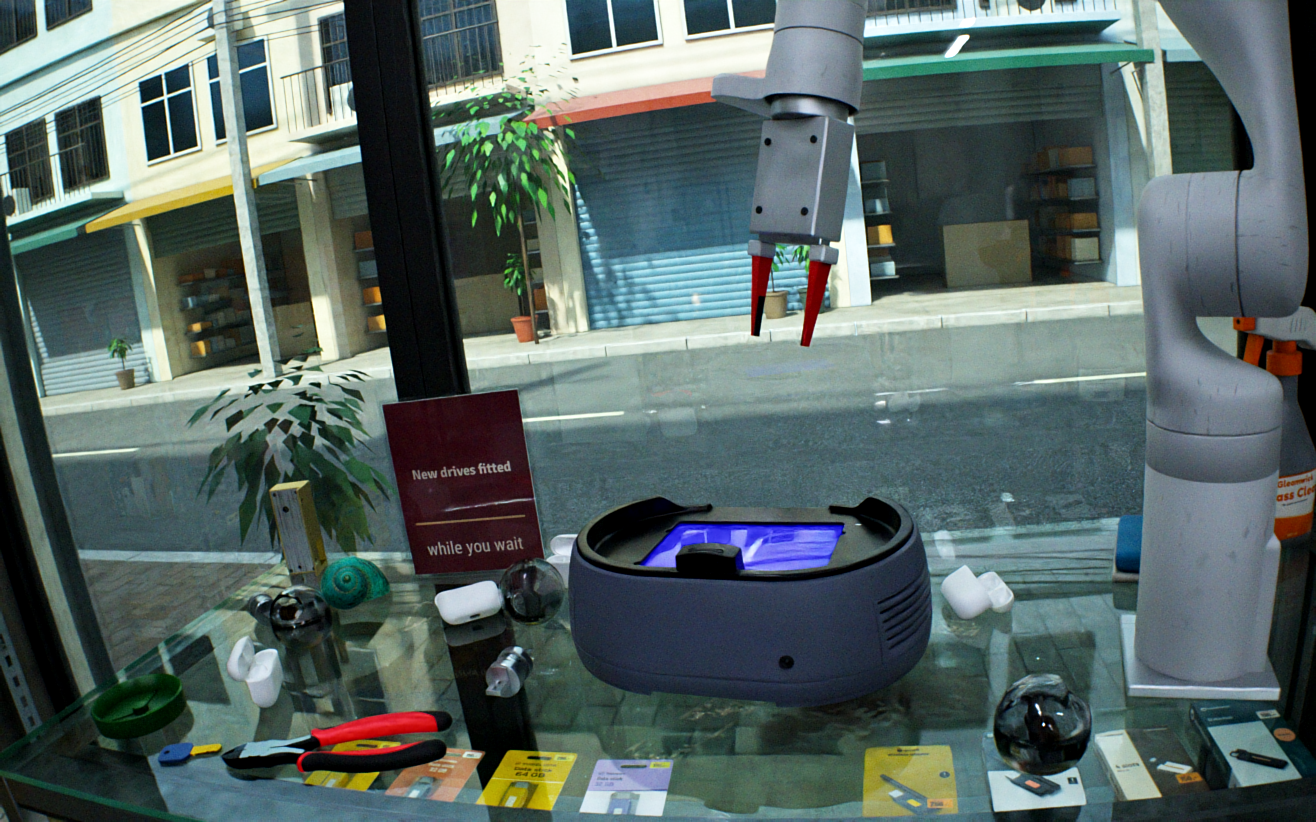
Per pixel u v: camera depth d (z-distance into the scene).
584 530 0.690
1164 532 0.488
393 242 1.073
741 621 0.560
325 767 0.536
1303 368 0.844
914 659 0.582
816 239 0.601
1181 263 0.442
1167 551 0.488
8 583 1.418
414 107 1.025
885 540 0.634
